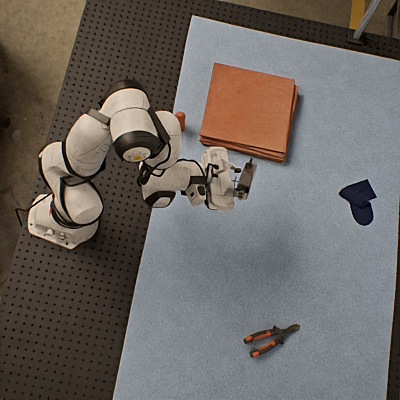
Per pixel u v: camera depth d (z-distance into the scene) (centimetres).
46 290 219.8
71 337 215.4
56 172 192.5
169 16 263.5
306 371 219.7
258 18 267.9
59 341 214.5
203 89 253.0
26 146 327.5
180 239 230.9
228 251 231.3
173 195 206.8
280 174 244.0
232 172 242.2
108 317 219.0
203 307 223.3
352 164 248.9
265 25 267.1
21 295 218.3
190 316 221.8
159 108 248.5
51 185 195.7
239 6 269.0
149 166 191.2
